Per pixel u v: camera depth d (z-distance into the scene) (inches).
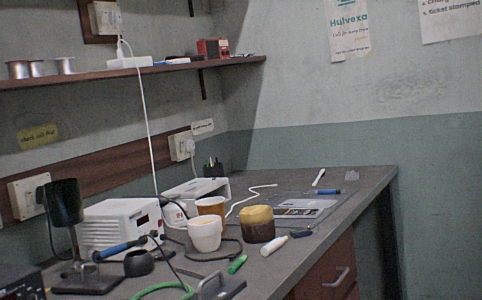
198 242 49.39
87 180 59.42
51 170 55.08
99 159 61.23
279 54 81.63
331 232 50.77
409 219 77.26
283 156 84.67
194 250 50.95
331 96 79.10
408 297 79.62
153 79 71.68
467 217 73.47
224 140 87.25
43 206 52.44
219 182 67.19
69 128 58.25
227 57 79.77
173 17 76.50
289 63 81.16
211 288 39.95
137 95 68.59
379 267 80.82
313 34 78.54
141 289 43.12
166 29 74.86
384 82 75.13
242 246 49.60
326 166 81.62
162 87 73.33
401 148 75.82
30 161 53.52
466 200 73.10
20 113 52.78
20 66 45.50
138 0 69.79
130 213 49.35
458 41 69.70
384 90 75.34
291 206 61.33
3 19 51.64
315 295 49.20
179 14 77.86
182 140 73.75
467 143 71.62
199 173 80.25
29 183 51.15
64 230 56.88
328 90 79.14
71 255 54.80
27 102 53.58
